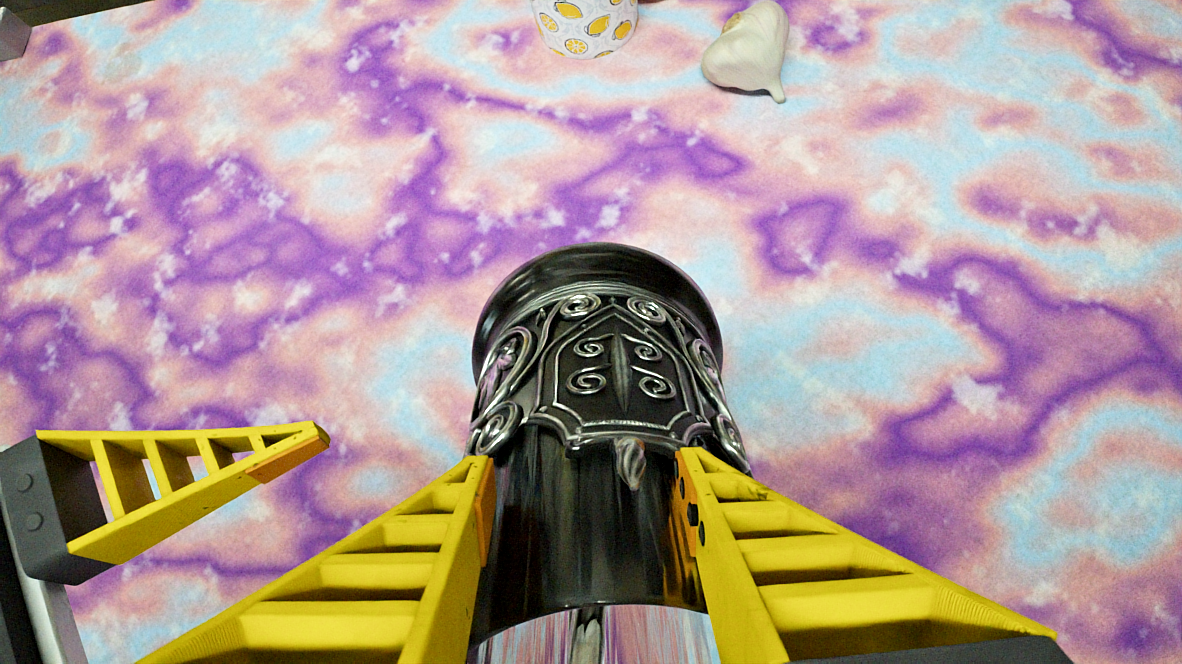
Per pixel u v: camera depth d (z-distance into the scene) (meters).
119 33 0.585
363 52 0.542
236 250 0.502
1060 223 0.440
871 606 0.084
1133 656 0.362
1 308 0.514
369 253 0.488
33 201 0.541
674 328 0.186
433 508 0.117
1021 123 0.464
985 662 0.068
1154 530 0.380
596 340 0.169
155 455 0.159
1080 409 0.406
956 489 0.401
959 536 0.394
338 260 0.490
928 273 0.441
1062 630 0.372
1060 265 0.432
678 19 0.518
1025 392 0.412
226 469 0.160
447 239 0.485
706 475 0.120
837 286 0.445
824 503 0.408
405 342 0.466
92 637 0.430
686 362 0.172
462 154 0.503
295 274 0.490
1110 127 0.456
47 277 0.517
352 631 0.082
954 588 0.082
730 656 0.089
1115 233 0.434
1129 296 0.421
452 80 0.523
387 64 0.535
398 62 0.535
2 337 0.506
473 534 0.111
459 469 0.125
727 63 0.453
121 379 0.483
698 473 0.121
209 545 0.440
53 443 0.160
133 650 0.425
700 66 0.503
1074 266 0.431
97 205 0.531
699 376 0.171
